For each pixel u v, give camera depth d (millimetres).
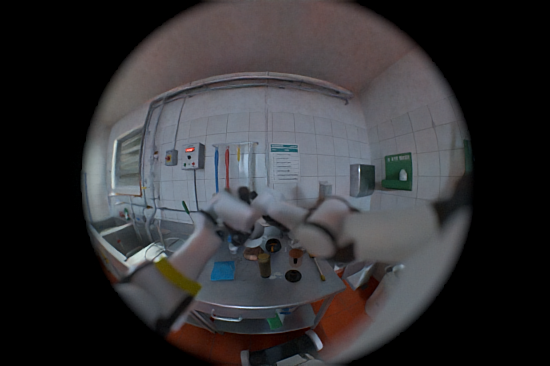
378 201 875
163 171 693
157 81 411
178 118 666
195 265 126
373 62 399
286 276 400
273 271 443
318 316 334
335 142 897
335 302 590
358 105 932
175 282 81
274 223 414
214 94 726
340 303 560
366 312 342
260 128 805
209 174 768
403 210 88
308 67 695
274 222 410
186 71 500
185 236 697
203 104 718
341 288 280
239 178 803
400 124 523
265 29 299
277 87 802
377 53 286
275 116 816
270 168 827
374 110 769
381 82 533
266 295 294
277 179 837
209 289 272
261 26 269
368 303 400
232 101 757
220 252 562
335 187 915
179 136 704
